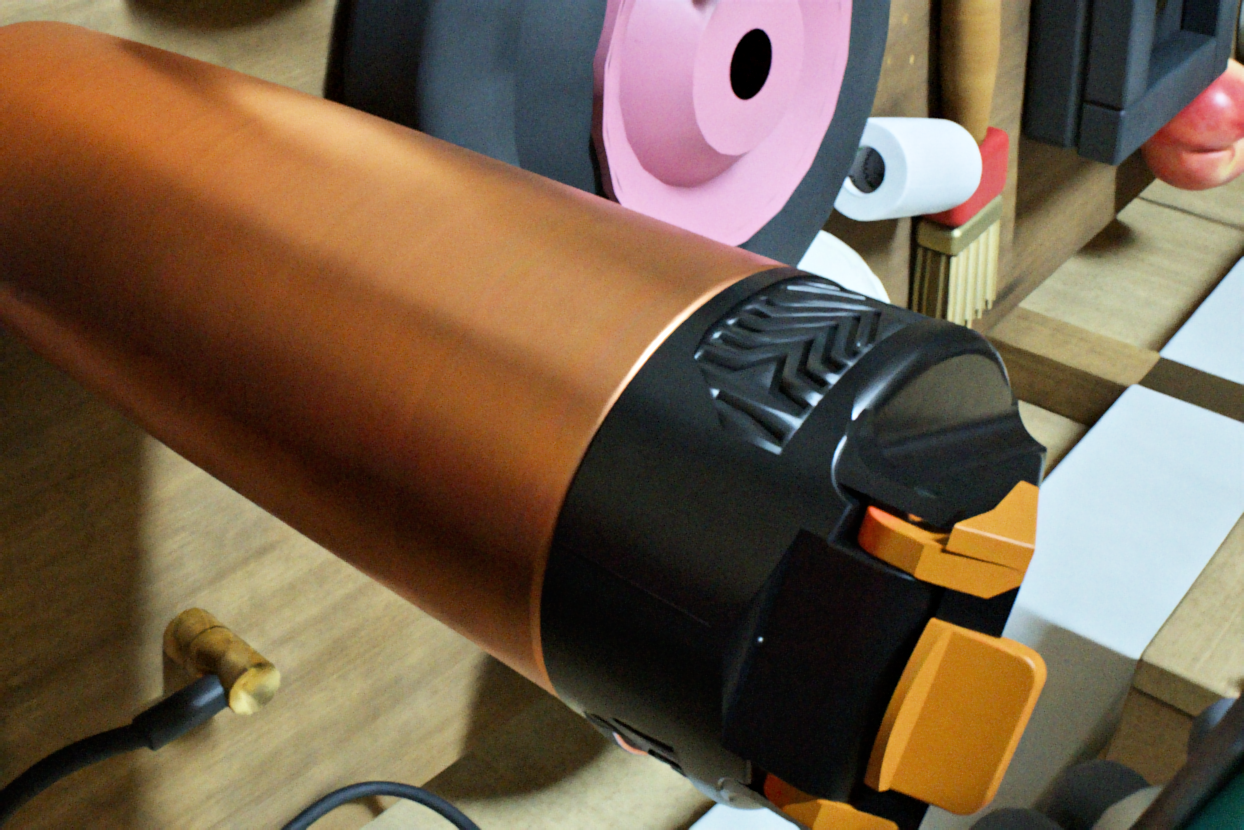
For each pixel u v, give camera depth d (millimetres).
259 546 424
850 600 133
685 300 166
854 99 482
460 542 172
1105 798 99
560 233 185
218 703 386
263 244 207
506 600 168
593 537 155
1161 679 350
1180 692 346
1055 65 664
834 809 135
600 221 187
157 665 413
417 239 192
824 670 135
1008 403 171
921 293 660
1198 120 759
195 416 217
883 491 135
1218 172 774
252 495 219
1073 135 674
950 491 135
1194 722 104
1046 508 620
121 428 375
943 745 128
